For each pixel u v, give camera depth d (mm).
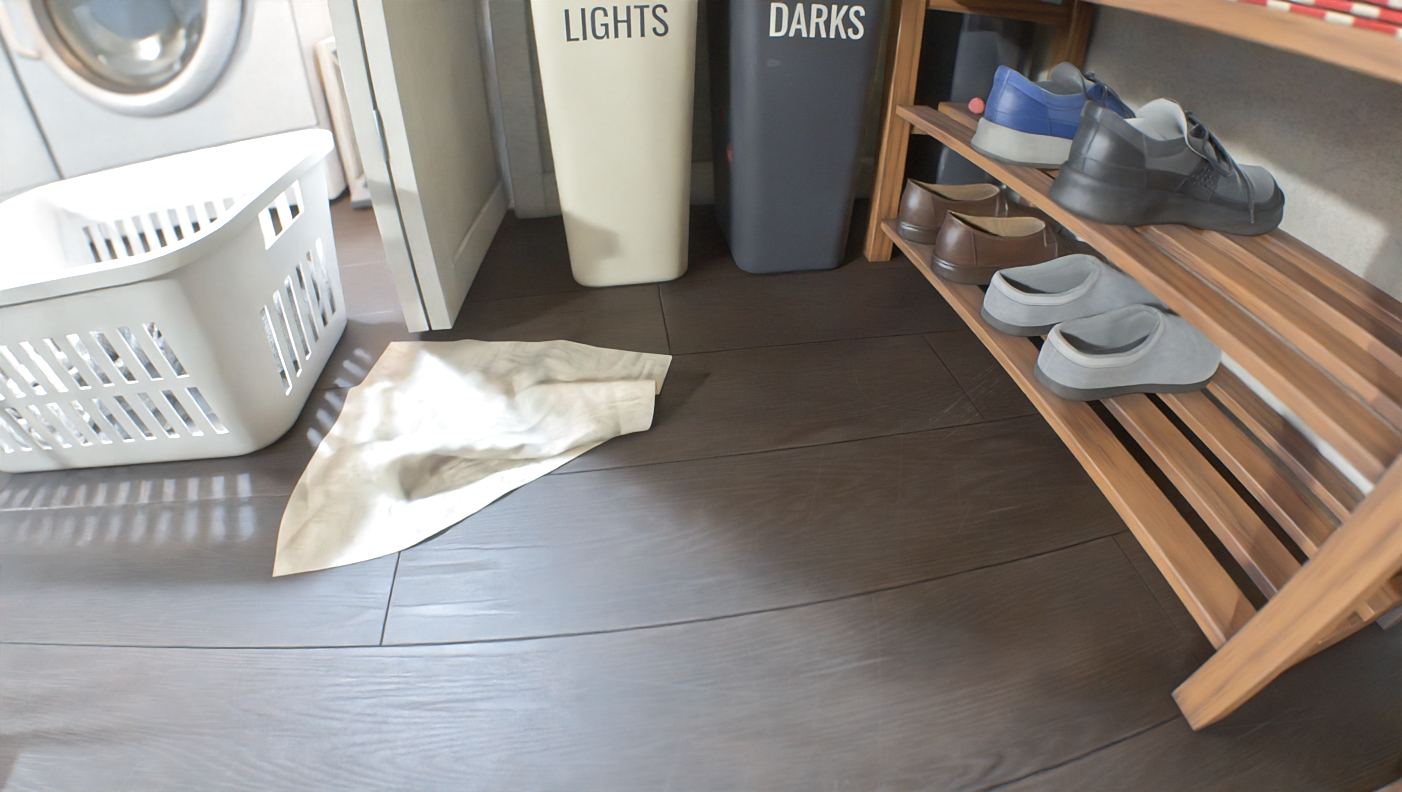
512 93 961
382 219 670
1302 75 482
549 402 662
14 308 407
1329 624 272
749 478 596
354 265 967
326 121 1134
